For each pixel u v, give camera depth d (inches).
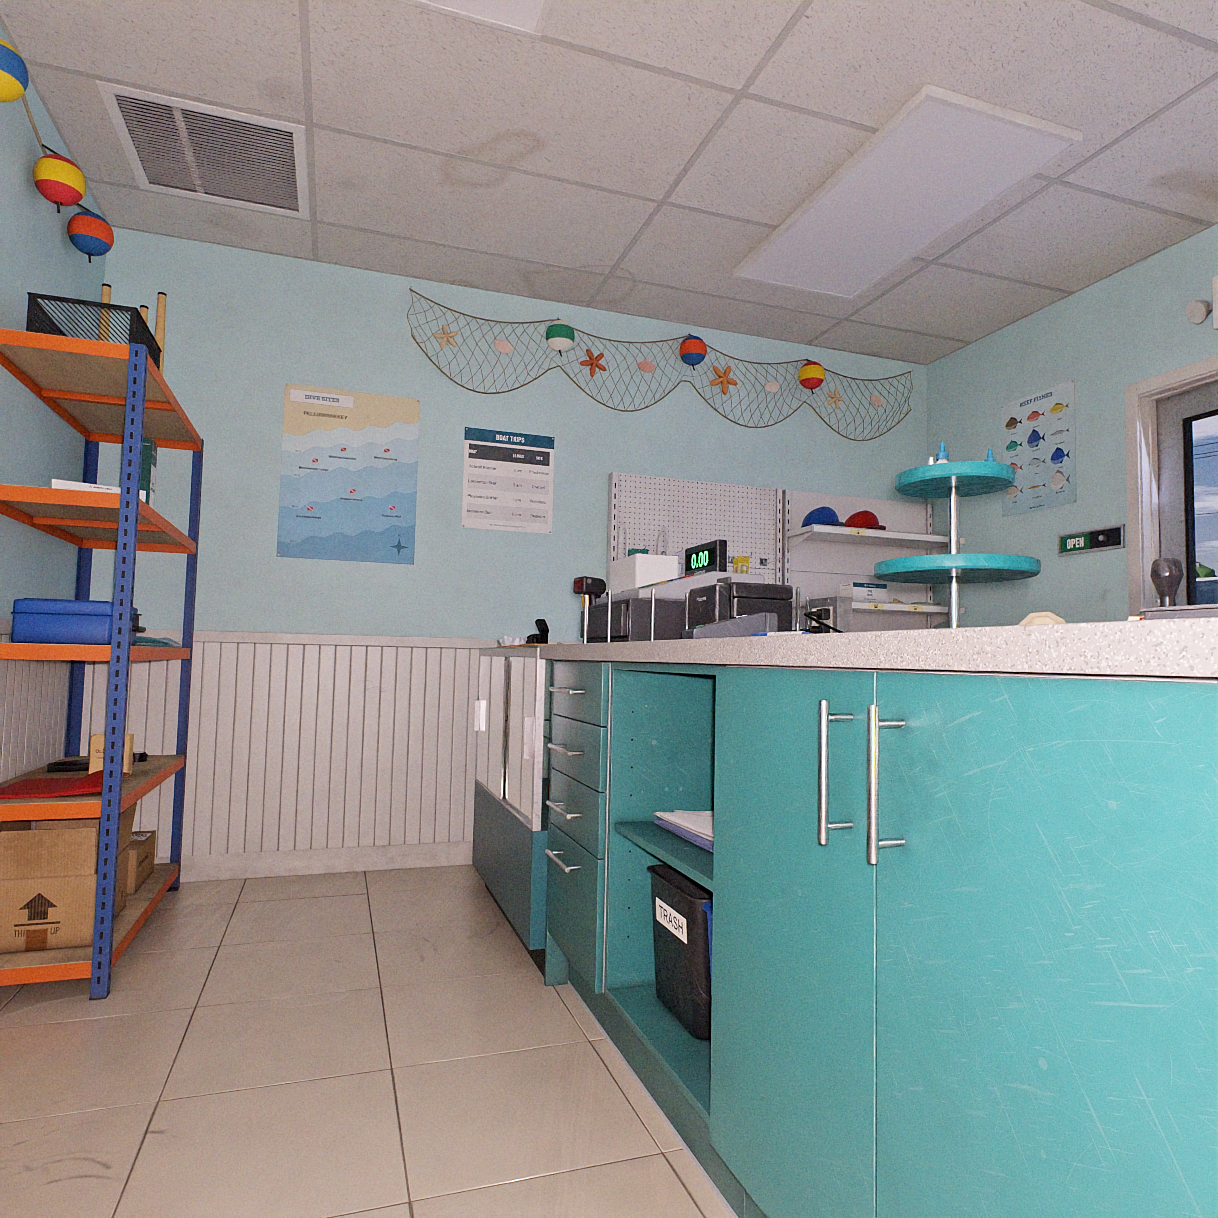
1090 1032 25.66
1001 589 154.83
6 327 90.55
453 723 139.68
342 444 135.95
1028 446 150.02
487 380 144.82
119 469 124.96
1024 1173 27.82
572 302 150.00
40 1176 54.67
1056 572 143.13
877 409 169.12
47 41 88.18
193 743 126.29
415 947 99.05
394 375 139.48
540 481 146.97
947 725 32.18
